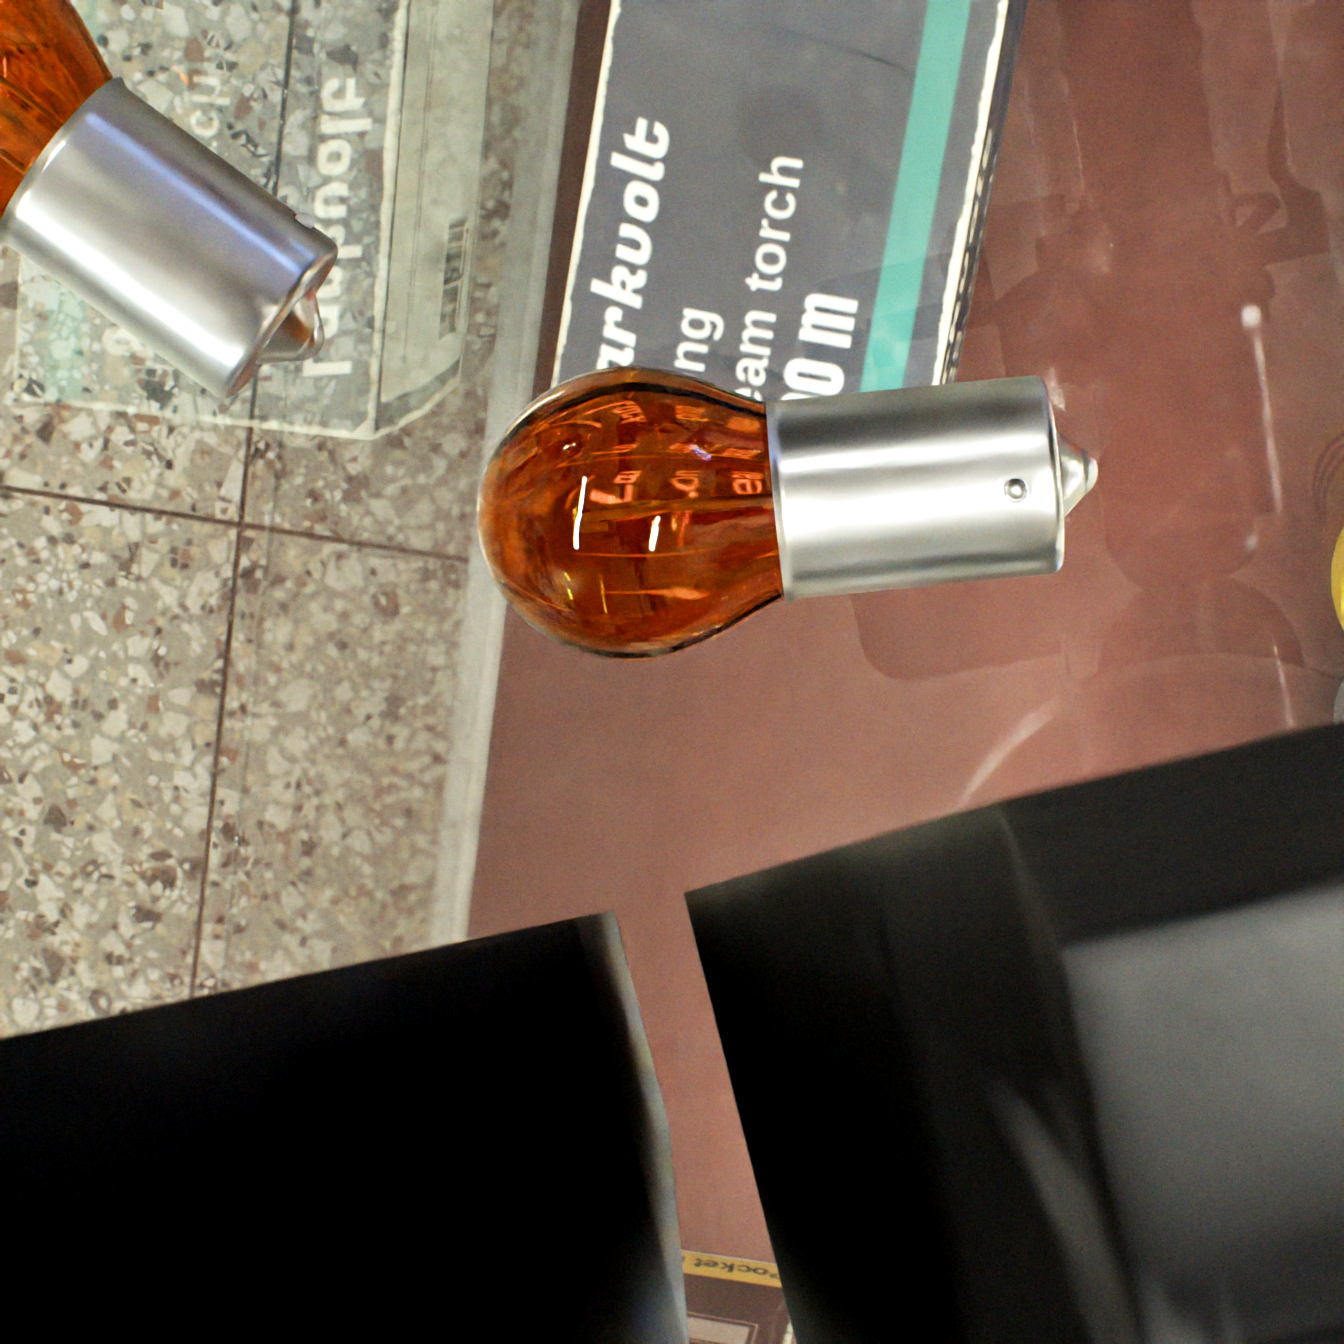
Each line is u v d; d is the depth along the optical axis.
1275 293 0.695
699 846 0.737
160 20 1.186
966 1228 0.053
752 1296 0.731
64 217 0.208
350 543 1.213
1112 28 0.690
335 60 1.180
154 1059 0.059
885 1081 0.059
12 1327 0.051
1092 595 0.713
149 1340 0.056
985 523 0.204
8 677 1.243
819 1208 0.080
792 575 0.206
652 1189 0.103
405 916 1.238
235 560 1.221
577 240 0.624
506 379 0.725
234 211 0.210
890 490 0.203
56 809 1.251
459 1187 0.079
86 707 1.241
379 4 1.174
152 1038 0.059
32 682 1.242
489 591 0.735
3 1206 0.051
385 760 1.228
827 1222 0.079
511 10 1.167
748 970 0.082
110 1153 0.056
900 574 0.207
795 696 0.727
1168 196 0.695
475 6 1.169
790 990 0.072
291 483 1.212
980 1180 0.050
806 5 0.610
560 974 0.094
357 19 1.176
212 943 1.252
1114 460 0.707
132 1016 0.059
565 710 0.736
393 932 1.240
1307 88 0.686
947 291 0.616
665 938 0.743
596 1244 0.092
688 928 0.741
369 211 1.188
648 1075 0.112
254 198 0.212
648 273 0.624
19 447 1.225
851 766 0.729
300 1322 0.065
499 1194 0.082
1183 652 0.713
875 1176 0.065
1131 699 0.716
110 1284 0.055
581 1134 0.093
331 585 1.218
